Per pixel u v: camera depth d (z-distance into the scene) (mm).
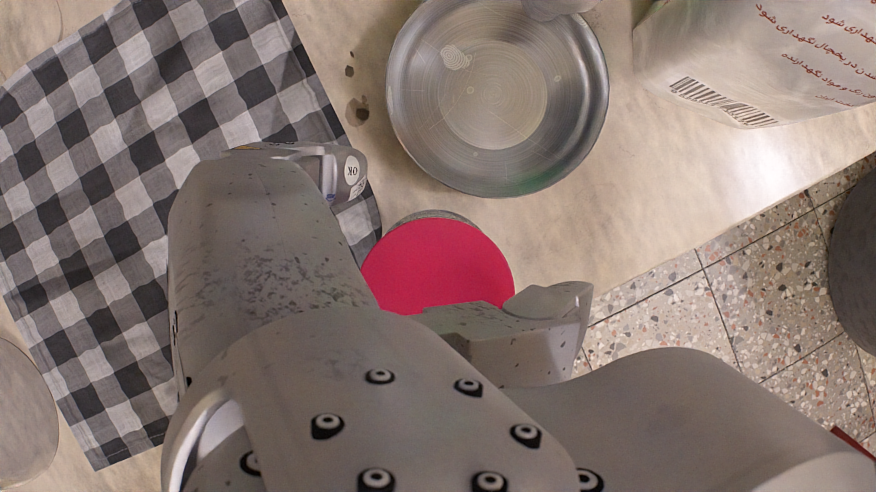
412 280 233
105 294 344
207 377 87
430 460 61
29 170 334
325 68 338
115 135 335
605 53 344
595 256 355
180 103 335
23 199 335
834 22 194
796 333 1254
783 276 1240
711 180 353
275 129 339
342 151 230
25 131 331
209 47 333
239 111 337
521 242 352
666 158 351
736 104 307
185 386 106
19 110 327
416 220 231
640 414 83
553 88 337
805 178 356
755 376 1259
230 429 99
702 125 350
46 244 339
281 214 125
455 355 95
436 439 64
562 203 351
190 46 332
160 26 330
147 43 331
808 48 216
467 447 64
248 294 107
